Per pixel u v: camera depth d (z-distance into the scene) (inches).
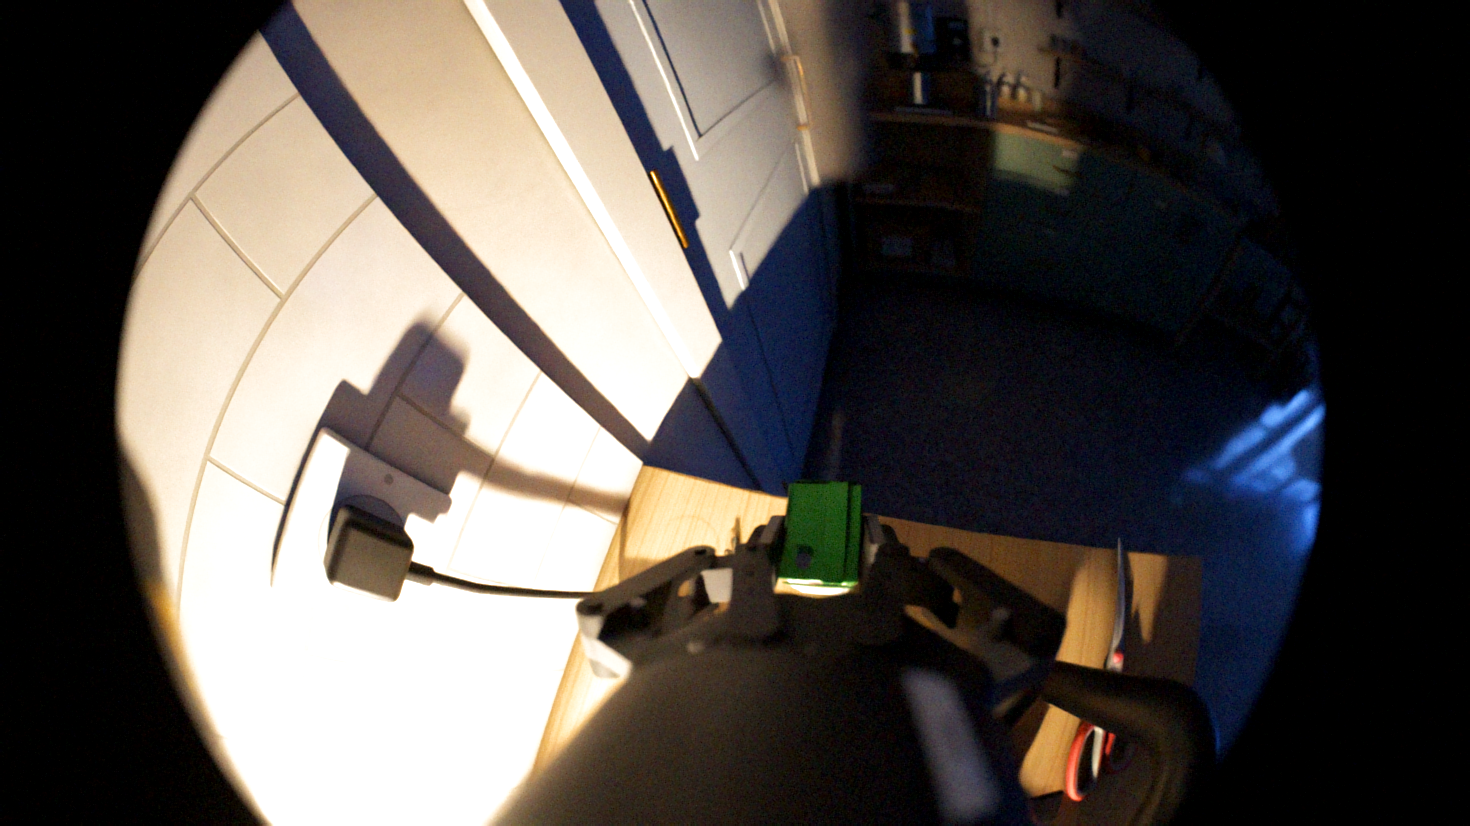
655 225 11.03
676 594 4.19
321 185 2.39
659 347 13.55
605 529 11.54
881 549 4.37
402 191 4.08
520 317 7.72
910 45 24.75
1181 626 3.30
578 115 6.79
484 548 7.15
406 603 4.83
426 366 5.44
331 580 2.95
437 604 5.81
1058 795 2.55
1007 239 40.01
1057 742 4.11
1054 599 6.40
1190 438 24.00
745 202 19.00
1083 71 15.98
